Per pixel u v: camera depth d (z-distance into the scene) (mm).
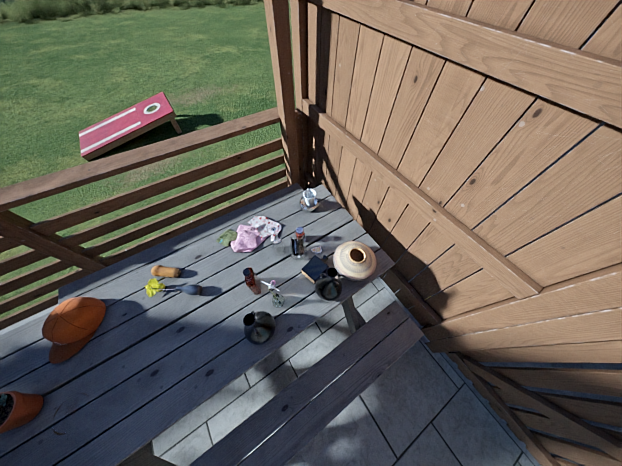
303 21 1183
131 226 2141
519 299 844
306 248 1214
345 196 1708
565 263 696
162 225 1640
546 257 732
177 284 1082
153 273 1063
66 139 2882
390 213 1328
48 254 1305
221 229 1642
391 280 1702
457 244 964
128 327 969
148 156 1222
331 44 1106
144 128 2737
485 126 707
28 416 771
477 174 795
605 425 1391
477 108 703
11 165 2580
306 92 1497
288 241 1237
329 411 1058
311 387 1109
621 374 708
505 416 1240
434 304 1374
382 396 1439
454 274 1115
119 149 2796
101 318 977
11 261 1245
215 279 1101
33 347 919
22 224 1151
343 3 897
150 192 1406
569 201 620
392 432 1342
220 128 1393
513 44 545
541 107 582
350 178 1528
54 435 772
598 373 763
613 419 793
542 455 1135
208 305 1029
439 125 830
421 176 1008
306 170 2093
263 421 1032
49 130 2981
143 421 796
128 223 1475
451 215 959
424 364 1546
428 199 1009
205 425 1339
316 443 1306
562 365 1567
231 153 2809
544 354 900
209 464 950
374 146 1179
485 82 656
